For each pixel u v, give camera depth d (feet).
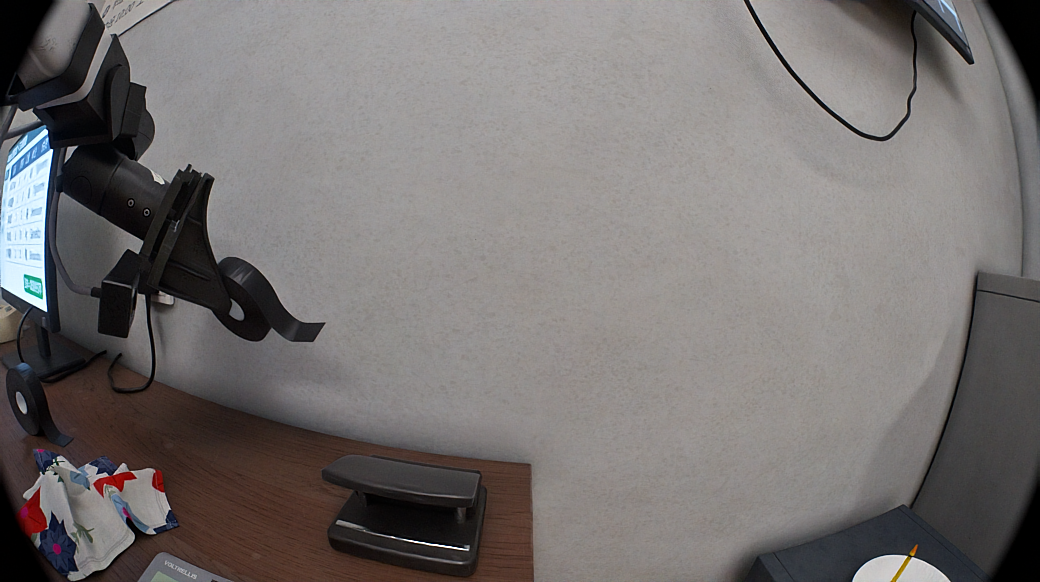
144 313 1.263
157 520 0.540
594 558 1.369
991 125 0.980
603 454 1.294
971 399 1.077
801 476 1.315
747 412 1.269
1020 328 0.712
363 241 1.206
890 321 1.211
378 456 0.988
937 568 0.636
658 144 1.148
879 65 1.039
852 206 1.151
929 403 1.272
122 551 0.376
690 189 1.166
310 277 1.225
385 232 1.201
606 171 1.165
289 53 1.108
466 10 1.090
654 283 1.210
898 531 1.057
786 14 1.042
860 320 1.214
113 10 0.962
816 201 1.155
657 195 1.172
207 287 0.809
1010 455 0.597
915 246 1.159
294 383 1.281
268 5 1.069
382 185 1.180
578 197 1.178
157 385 1.230
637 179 1.166
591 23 1.091
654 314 1.223
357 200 1.188
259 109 1.140
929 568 0.647
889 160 1.110
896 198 1.133
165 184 0.689
